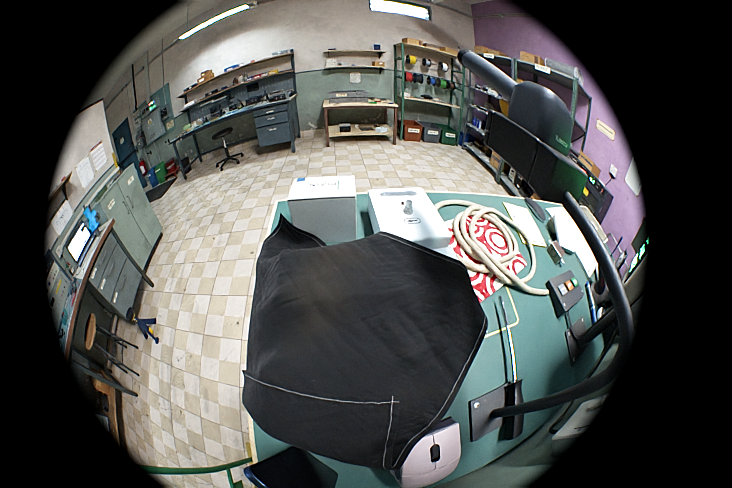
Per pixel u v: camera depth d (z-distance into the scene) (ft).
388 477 0.399
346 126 8.632
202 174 8.580
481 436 0.443
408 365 0.636
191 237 5.497
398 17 4.439
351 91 7.873
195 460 1.257
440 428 0.391
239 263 4.767
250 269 4.645
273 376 0.621
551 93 0.167
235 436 2.097
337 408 0.547
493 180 7.155
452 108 8.763
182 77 5.197
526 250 1.147
